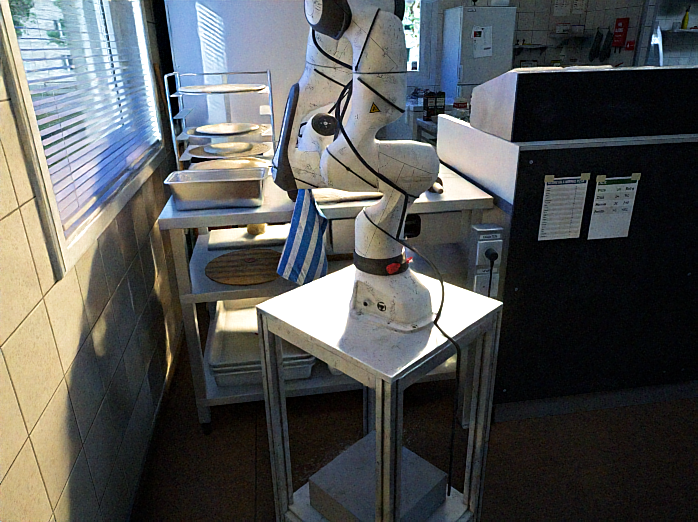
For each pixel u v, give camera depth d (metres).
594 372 1.991
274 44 2.592
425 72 6.363
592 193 1.702
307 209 1.638
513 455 1.866
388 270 1.137
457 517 1.450
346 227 1.745
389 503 1.103
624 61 5.742
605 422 2.017
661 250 1.829
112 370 1.524
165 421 2.068
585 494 1.700
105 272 1.528
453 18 5.749
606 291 1.858
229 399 1.941
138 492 1.685
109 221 1.555
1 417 0.915
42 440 1.059
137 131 2.059
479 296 1.284
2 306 0.946
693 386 2.123
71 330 1.249
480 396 1.335
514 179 1.660
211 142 2.721
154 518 1.644
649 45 5.536
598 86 1.640
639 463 1.820
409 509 1.355
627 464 1.816
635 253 1.816
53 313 1.157
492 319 1.236
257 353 2.112
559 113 1.653
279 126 2.744
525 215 1.694
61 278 1.191
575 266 1.798
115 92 2.215
